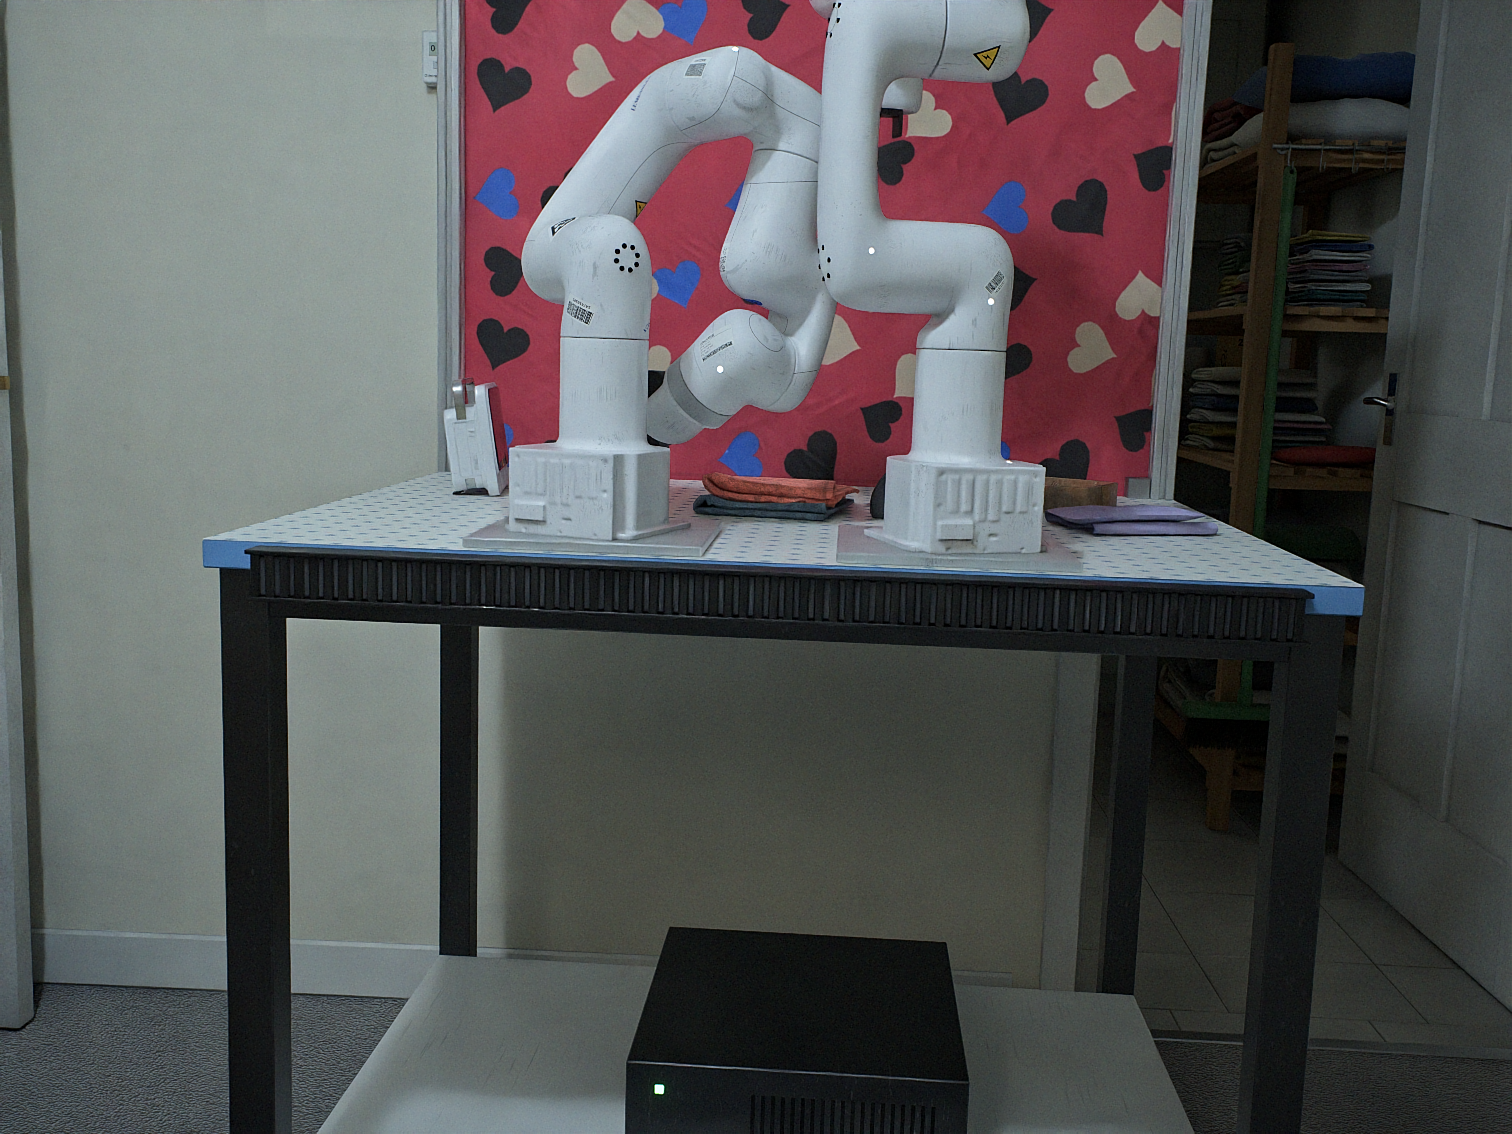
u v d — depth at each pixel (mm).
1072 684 2307
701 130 1368
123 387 2317
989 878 2374
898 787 2358
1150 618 1196
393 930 2430
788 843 2380
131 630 2374
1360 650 3186
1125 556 1350
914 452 1315
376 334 2288
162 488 2338
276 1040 1346
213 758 2400
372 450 2314
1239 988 2593
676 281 1953
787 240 1375
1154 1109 1697
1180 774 3929
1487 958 2606
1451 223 2865
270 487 2330
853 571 1222
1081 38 1876
